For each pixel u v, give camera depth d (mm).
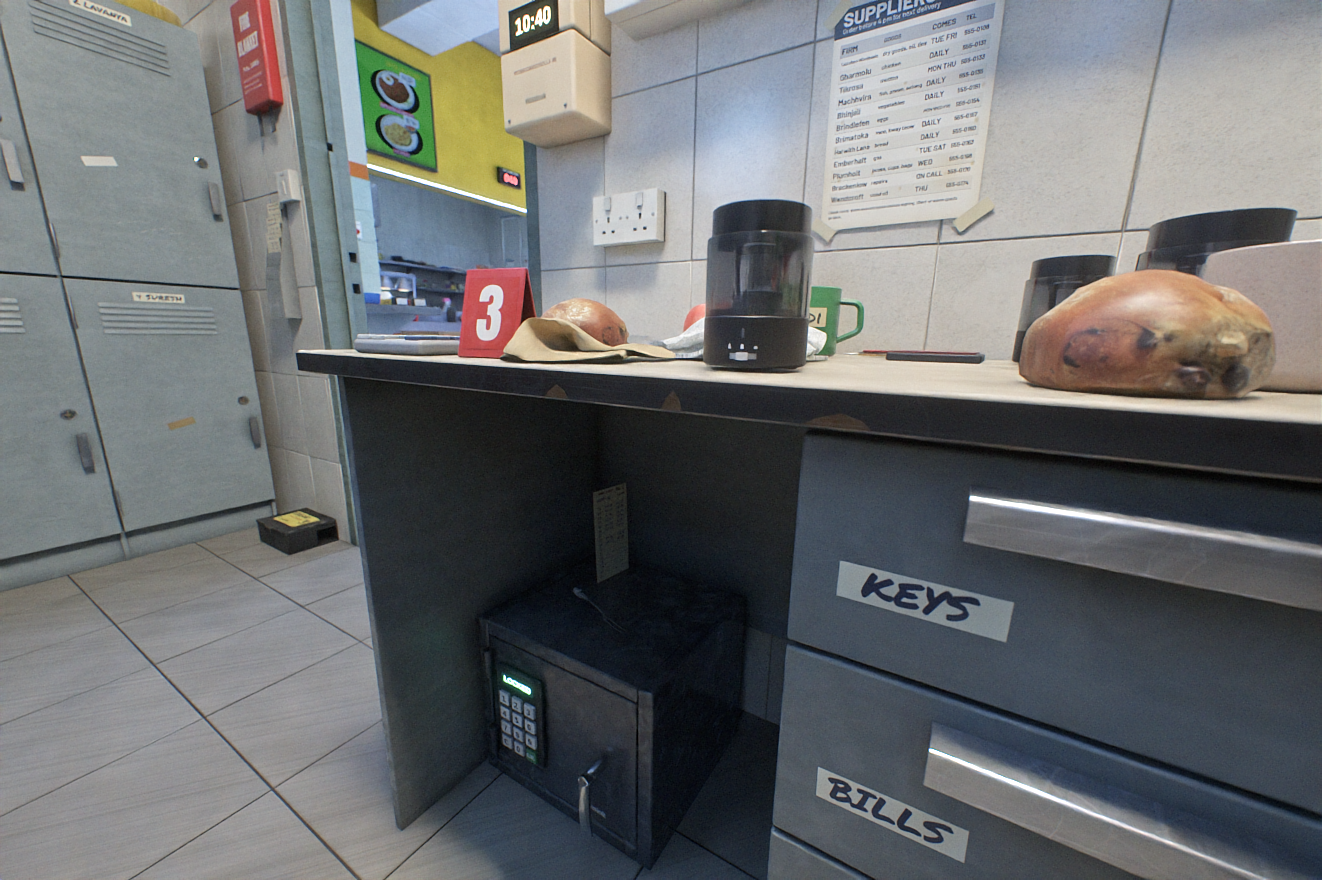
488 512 833
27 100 1348
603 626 805
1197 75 554
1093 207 617
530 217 1091
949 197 689
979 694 283
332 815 797
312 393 1746
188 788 839
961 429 247
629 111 919
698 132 859
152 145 1555
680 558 1004
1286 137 529
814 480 310
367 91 4133
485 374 423
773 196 814
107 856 729
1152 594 235
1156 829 235
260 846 747
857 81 721
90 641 1223
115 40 1463
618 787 725
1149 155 584
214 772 870
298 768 881
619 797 728
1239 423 197
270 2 1445
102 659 1158
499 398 821
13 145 1323
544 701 779
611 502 949
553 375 383
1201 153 563
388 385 662
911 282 734
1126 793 253
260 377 1940
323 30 1498
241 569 1603
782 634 915
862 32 706
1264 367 233
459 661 823
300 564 1643
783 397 292
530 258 1113
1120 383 240
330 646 1221
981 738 286
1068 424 225
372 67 4141
